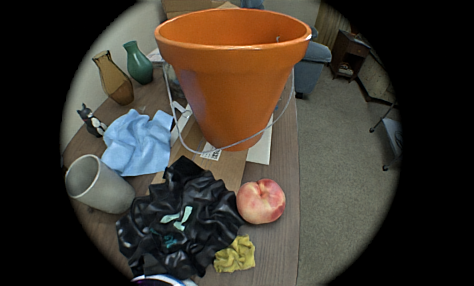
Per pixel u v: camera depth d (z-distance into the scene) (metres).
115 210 0.287
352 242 0.844
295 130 0.454
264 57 0.169
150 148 0.370
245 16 0.314
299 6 1.817
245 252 0.251
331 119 1.514
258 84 0.214
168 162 0.386
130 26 0.601
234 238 0.254
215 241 0.258
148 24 0.709
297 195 0.337
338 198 1.031
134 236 0.277
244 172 0.373
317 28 1.880
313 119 1.514
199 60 0.173
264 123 0.332
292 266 0.254
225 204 0.279
